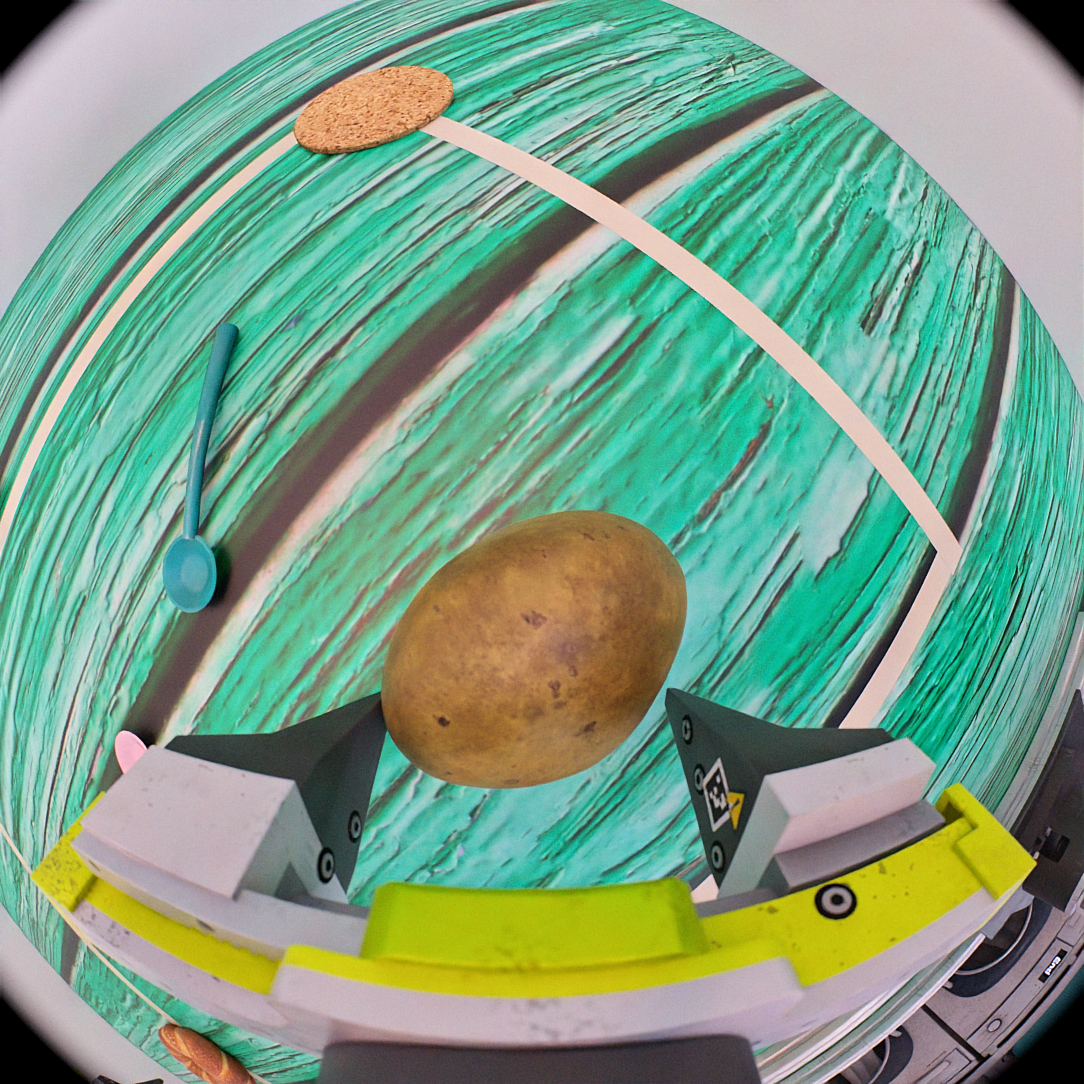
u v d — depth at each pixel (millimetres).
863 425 178
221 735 78
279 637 159
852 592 173
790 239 184
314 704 158
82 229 164
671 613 112
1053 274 159
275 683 158
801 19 149
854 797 57
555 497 168
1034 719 178
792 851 58
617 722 103
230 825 51
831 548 174
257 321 167
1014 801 161
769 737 84
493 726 92
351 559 163
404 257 172
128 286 164
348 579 162
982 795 172
